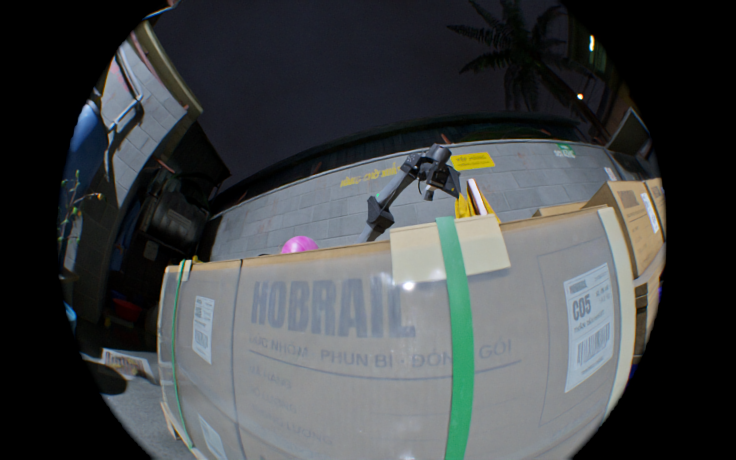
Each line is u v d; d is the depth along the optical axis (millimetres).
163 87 678
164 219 1726
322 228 1618
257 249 1827
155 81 527
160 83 661
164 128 903
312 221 1696
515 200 1114
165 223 1751
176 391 148
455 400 80
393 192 655
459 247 127
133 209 938
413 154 587
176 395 144
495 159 1314
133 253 1478
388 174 1627
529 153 1205
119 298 625
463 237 133
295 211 1844
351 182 1738
